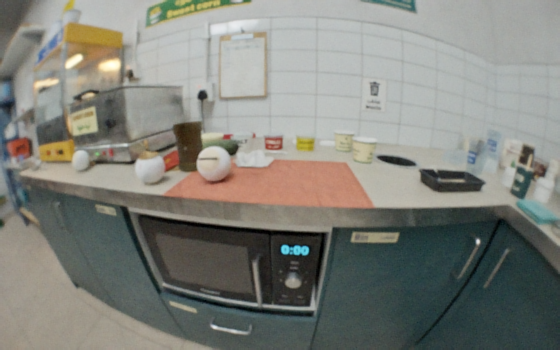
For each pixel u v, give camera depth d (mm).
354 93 818
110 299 689
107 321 702
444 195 360
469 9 540
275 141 685
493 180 446
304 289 496
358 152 551
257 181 430
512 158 527
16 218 1183
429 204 327
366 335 537
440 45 668
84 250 559
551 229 162
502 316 228
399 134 857
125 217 449
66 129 533
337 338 549
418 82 758
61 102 489
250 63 801
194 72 840
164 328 678
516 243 263
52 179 413
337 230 397
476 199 333
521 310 174
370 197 362
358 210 333
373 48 734
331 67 789
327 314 493
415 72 743
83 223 492
